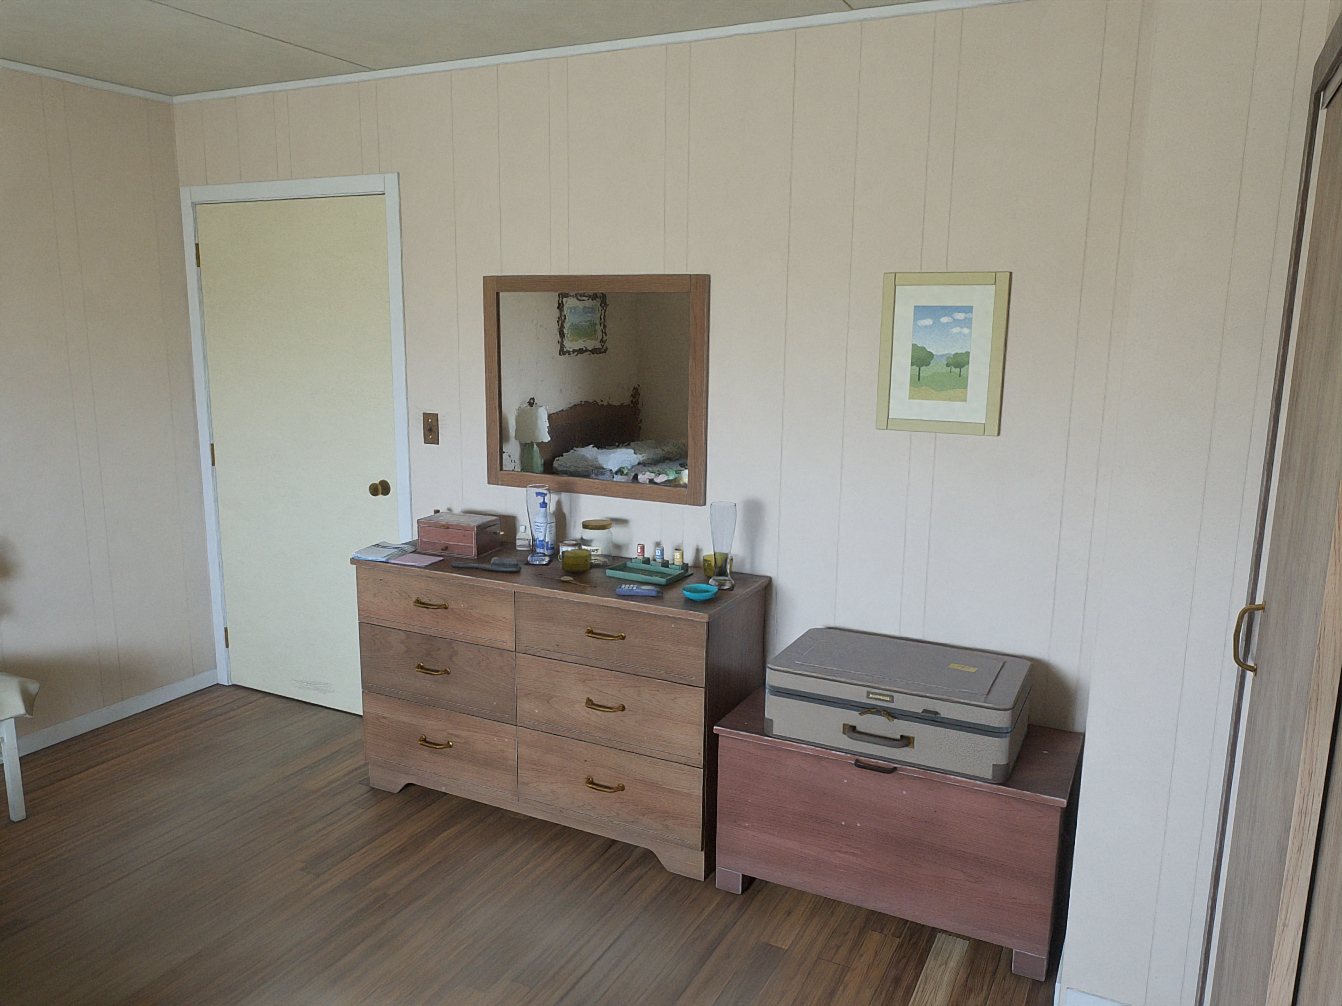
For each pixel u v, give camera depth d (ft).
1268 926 4.724
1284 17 6.211
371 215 11.965
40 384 11.954
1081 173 8.474
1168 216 6.670
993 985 8.196
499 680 10.295
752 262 9.914
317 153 12.172
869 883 8.787
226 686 14.493
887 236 9.283
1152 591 7.096
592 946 8.639
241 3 9.080
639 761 9.676
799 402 9.934
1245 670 6.720
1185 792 7.219
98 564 12.828
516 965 8.375
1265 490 6.491
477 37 10.110
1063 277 8.669
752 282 9.948
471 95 11.054
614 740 9.765
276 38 10.237
